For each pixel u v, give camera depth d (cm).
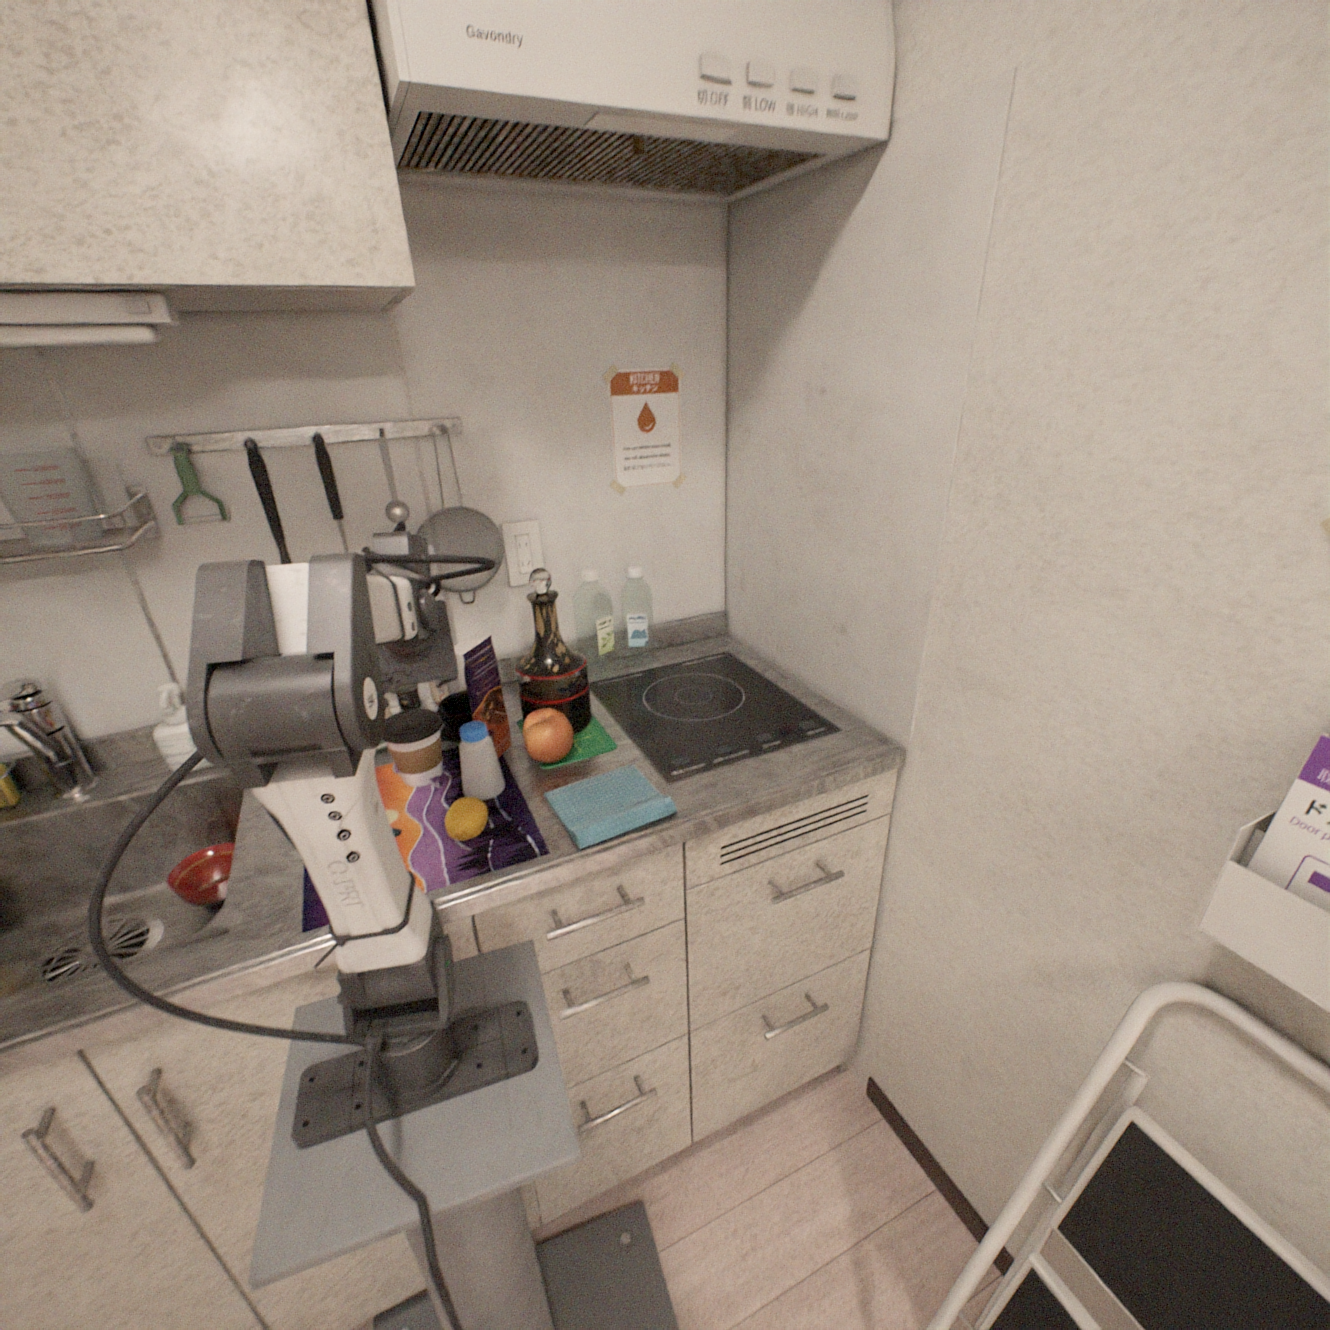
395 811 96.2
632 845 88.8
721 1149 134.0
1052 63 66.1
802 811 102.9
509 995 65.9
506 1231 66.6
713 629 151.0
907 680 103.4
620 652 142.6
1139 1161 74.6
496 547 117.4
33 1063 65.3
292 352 99.0
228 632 38.5
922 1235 120.0
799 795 99.6
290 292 73.9
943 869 106.4
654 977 103.1
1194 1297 68.9
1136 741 73.6
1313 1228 68.2
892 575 101.3
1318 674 57.8
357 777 41.5
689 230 116.6
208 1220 83.8
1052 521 76.8
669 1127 121.9
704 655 143.1
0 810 99.0
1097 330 67.8
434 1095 56.1
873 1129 136.6
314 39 63.2
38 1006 68.3
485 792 97.4
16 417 88.9
